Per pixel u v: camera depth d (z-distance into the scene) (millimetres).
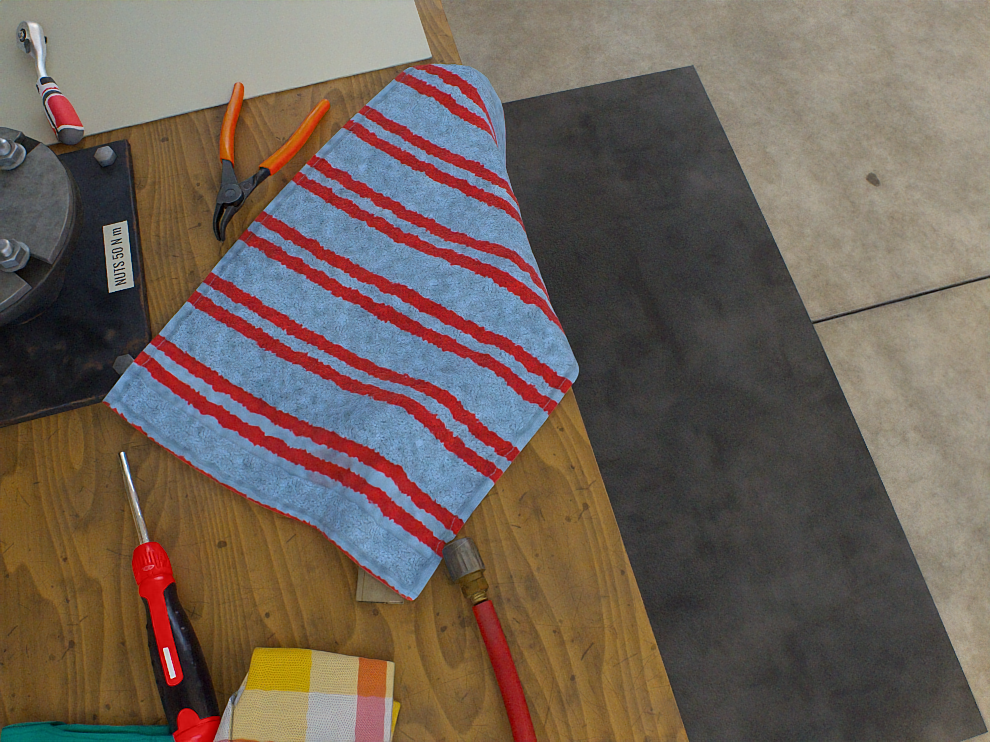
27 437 666
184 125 788
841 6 2006
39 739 565
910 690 1390
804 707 1381
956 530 1502
